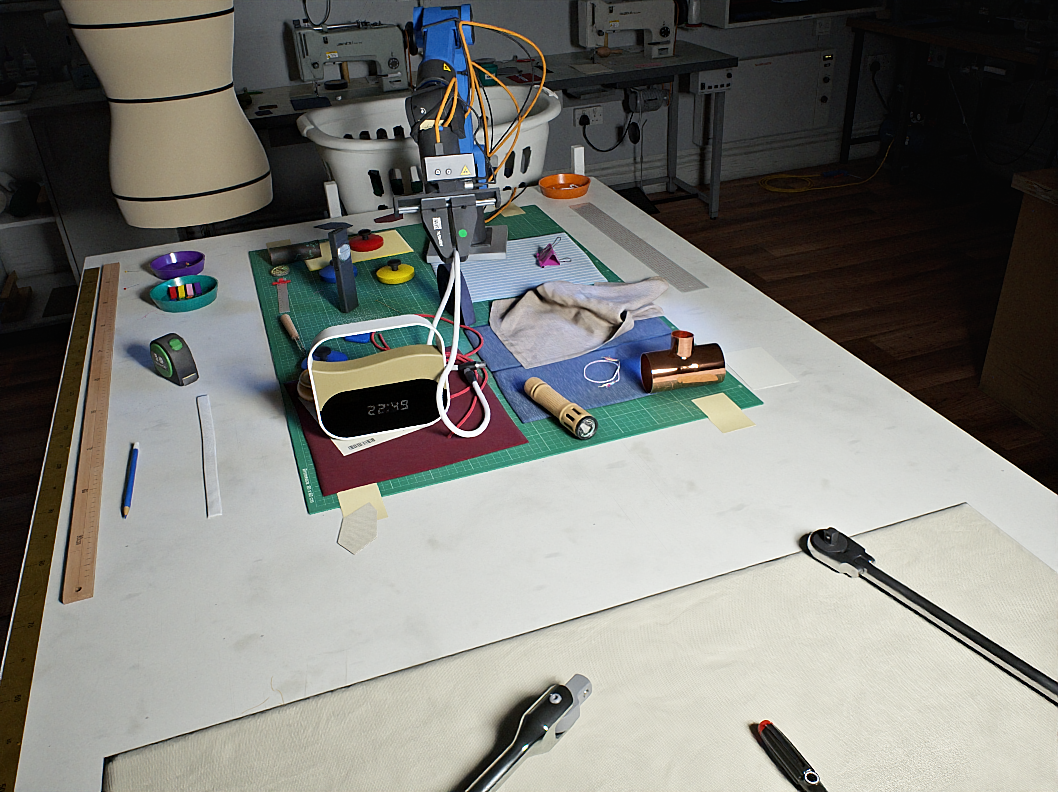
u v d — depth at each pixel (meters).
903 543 0.949
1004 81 4.240
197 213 1.987
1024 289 2.683
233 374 1.348
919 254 3.932
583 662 0.830
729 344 1.352
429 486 1.080
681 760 0.735
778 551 0.950
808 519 0.992
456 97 1.254
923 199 4.528
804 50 4.701
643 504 1.030
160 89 1.874
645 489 1.054
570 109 4.472
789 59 4.630
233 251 1.792
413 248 1.750
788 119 4.793
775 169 5.013
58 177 3.316
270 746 0.767
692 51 4.188
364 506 1.050
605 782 0.721
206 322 1.511
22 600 0.941
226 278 1.673
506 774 0.707
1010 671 0.788
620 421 1.178
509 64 4.137
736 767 0.727
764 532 0.977
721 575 0.920
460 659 0.841
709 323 1.415
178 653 0.867
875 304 3.529
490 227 1.772
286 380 1.318
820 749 0.738
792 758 0.713
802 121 4.828
